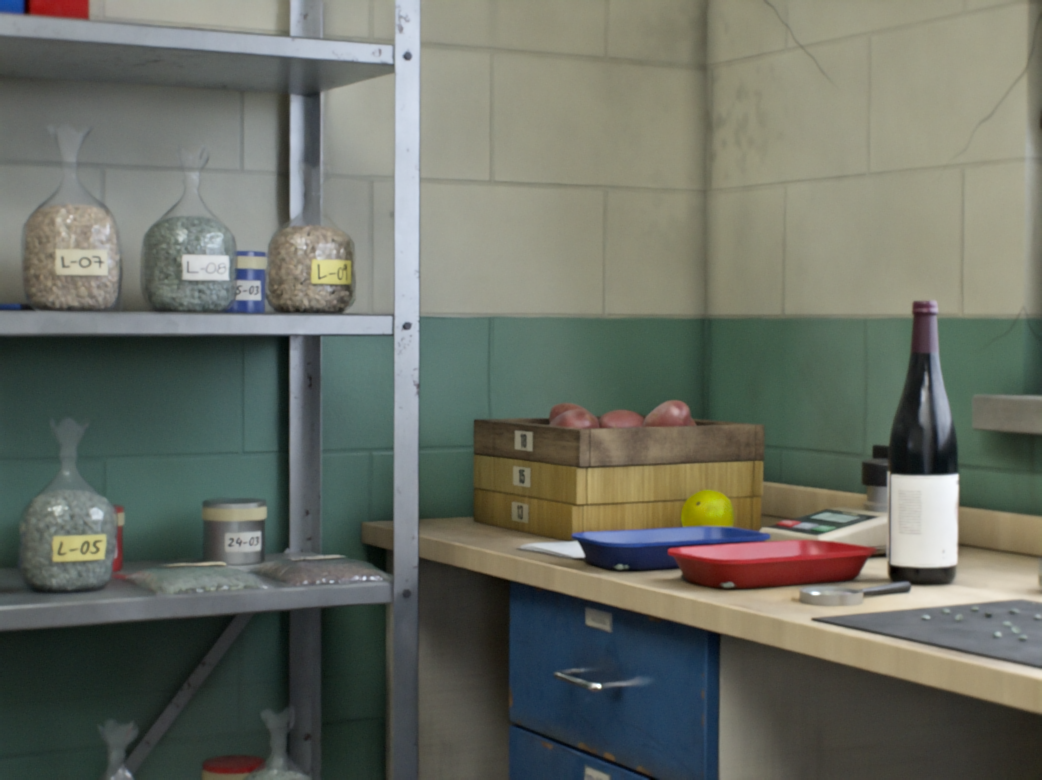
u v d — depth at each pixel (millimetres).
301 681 2797
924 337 2167
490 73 2934
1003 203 2517
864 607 1991
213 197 2733
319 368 2763
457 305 2920
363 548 2860
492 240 2945
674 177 3096
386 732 2846
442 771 2878
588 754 2302
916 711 2207
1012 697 1626
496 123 2942
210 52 2337
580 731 2305
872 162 2752
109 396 2671
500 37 2940
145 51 2328
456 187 2913
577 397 3025
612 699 2240
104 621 2295
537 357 2988
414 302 2469
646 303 3079
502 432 2738
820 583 2171
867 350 2767
